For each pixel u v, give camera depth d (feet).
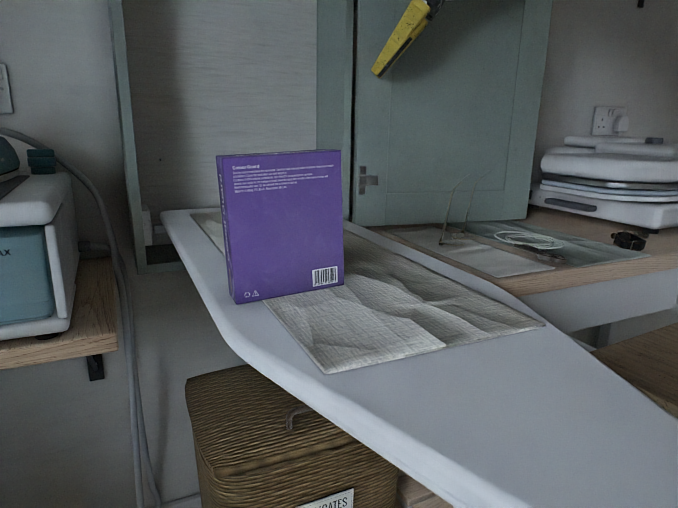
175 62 3.188
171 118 3.263
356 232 2.727
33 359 2.040
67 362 3.413
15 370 3.282
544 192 4.370
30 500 3.546
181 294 3.638
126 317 3.007
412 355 1.297
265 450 2.681
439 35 3.208
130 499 3.883
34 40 2.872
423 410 1.054
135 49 3.071
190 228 2.749
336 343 1.340
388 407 1.062
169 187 3.370
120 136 3.195
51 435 3.493
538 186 4.451
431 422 1.012
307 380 1.179
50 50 2.917
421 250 3.009
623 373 2.145
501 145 3.568
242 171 1.520
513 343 1.384
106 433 3.662
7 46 2.825
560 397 1.114
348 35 3.138
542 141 4.798
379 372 1.210
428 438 0.961
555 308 2.851
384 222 3.441
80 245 2.921
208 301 1.704
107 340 2.150
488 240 3.299
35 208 1.899
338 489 2.945
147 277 3.499
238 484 2.645
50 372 3.381
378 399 1.092
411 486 3.720
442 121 3.378
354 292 1.747
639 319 6.308
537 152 4.807
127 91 2.682
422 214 3.514
